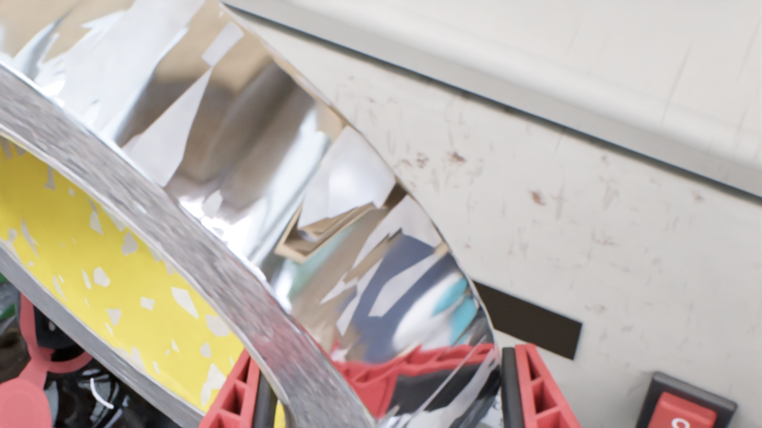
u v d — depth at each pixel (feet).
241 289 0.708
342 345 0.712
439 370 0.757
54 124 0.702
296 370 0.752
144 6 0.690
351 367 0.718
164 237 0.725
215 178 0.680
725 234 1.256
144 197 0.698
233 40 0.688
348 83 1.330
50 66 0.685
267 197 0.686
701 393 1.457
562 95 1.217
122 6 0.691
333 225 0.698
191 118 0.681
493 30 1.229
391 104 1.326
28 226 0.979
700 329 1.382
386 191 0.707
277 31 1.339
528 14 1.233
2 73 0.693
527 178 1.320
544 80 1.219
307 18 1.283
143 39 0.686
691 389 1.459
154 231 0.728
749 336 1.355
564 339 1.500
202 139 0.680
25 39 0.691
